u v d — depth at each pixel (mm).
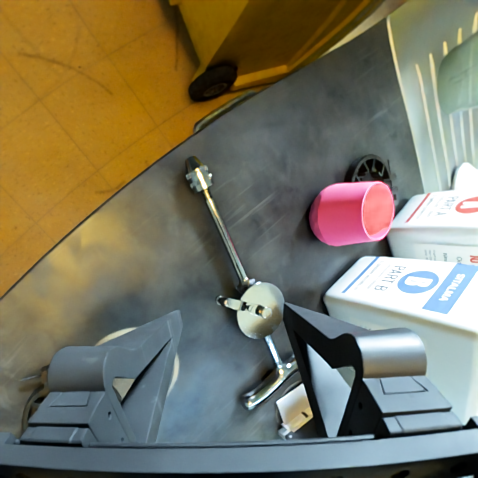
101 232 216
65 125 778
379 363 65
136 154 912
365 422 65
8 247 834
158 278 252
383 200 258
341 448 52
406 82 299
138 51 776
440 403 56
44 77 695
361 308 296
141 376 117
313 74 243
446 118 368
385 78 283
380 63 272
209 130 224
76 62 715
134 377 89
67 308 225
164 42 796
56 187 838
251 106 231
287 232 299
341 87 262
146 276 247
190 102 919
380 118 301
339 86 261
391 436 53
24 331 214
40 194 824
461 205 285
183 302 272
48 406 68
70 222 899
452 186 423
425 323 231
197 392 318
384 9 1098
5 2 598
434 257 327
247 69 846
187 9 626
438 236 300
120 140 871
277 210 283
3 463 55
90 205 908
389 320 268
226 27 569
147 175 216
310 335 101
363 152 308
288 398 391
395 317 259
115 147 873
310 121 262
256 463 51
